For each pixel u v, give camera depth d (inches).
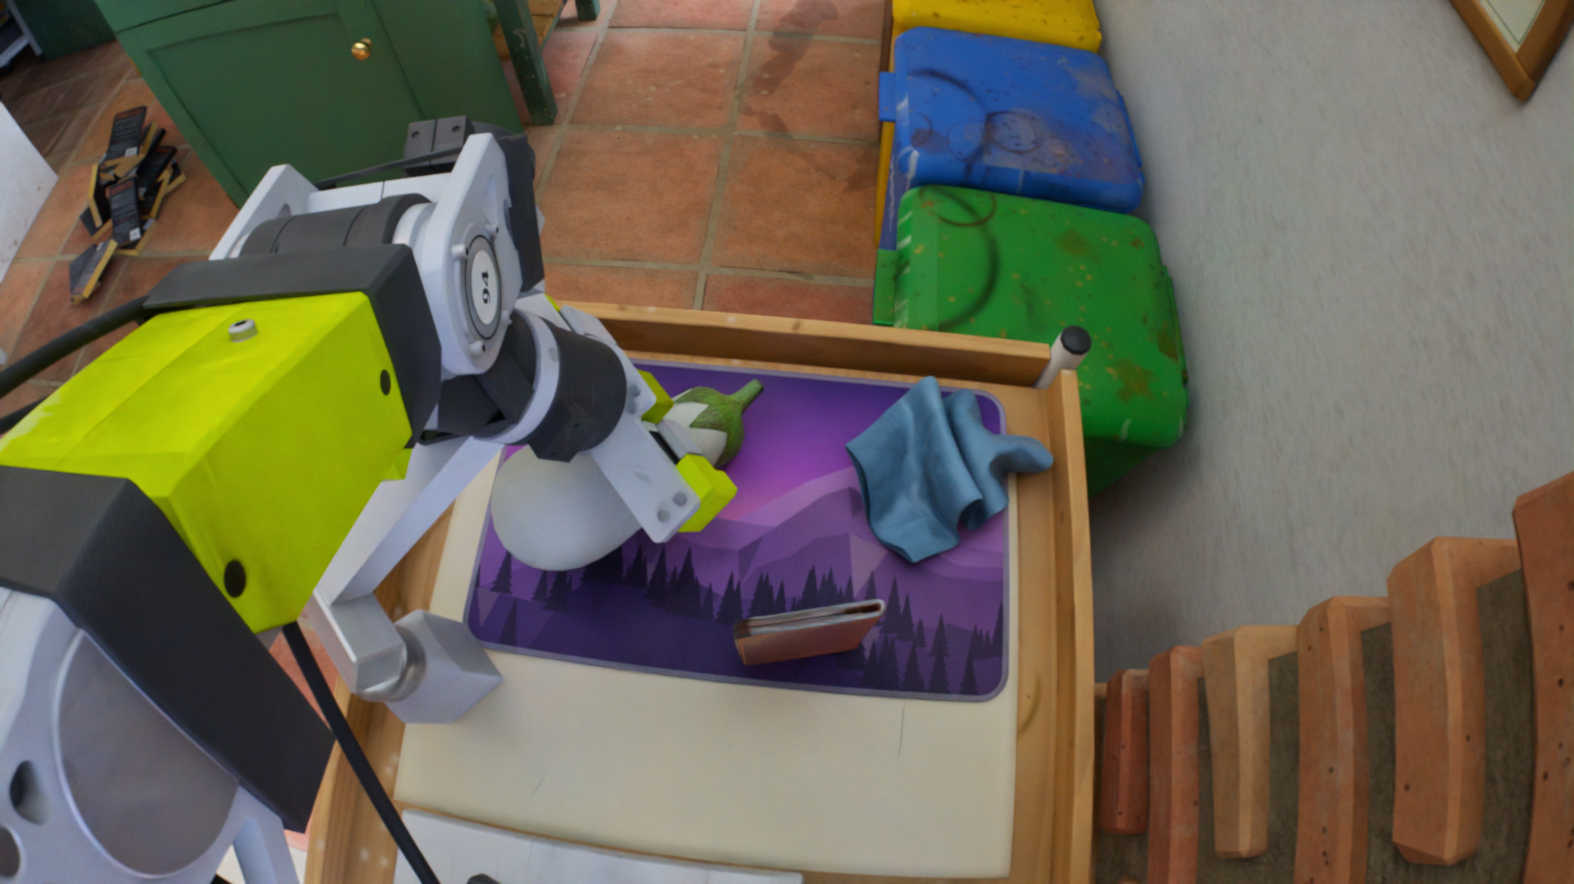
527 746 15.42
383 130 48.10
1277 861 9.87
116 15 35.17
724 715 15.81
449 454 11.37
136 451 3.51
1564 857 3.35
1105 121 34.13
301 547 4.56
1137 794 15.24
